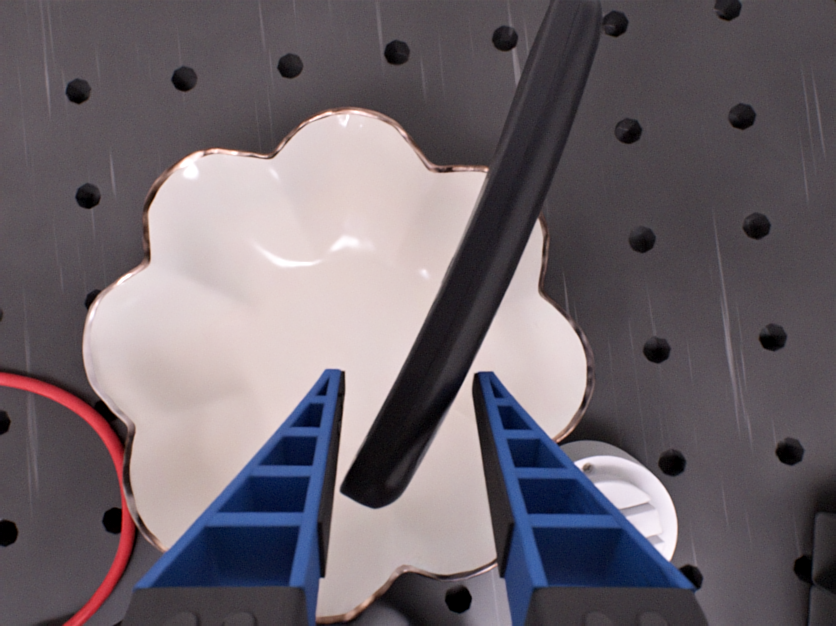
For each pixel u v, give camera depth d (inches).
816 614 9.75
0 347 10.78
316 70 10.80
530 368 9.22
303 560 3.47
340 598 8.62
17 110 10.98
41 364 10.74
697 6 10.59
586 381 8.56
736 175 10.43
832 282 10.28
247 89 10.83
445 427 9.83
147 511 8.72
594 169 10.52
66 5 11.04
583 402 8.54
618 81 10.58
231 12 10.91
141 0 10.99
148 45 10.94
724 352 10.29
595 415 10.32
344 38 10.81
